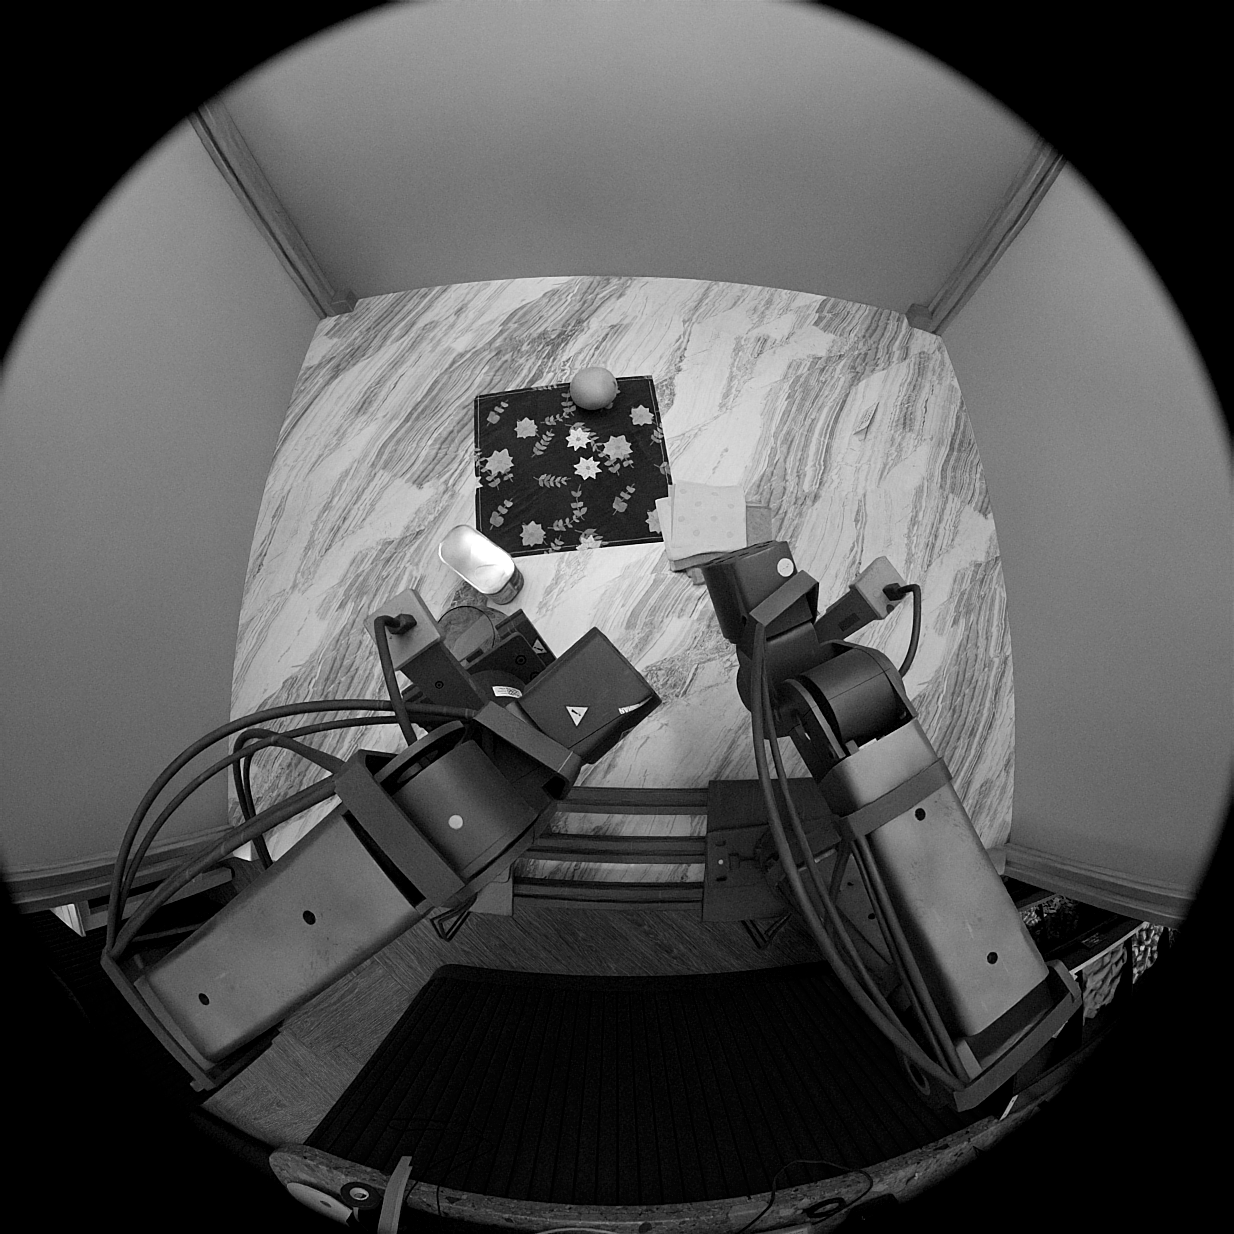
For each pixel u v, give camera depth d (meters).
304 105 0.335
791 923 1.295
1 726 0.224
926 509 0.667
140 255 0.312
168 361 0.432
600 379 0.640
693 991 1.172
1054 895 0.817
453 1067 0.787
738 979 1.218
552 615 0.648
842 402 0.703
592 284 0.757
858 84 0.315
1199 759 0.242
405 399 0.719
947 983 0.157
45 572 0.296
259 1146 1.001
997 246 0.487
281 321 0.654
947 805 0.205
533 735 0.236
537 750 0.232
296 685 0.638
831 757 0.236
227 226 0.446
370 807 0.165
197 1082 0.110
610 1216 0.367
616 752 0.614
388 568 0.666
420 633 0.262
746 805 0.563
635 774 0.608
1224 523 0.211
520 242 0.679
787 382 0.710
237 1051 0.146
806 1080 0.710
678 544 0.649
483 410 0.708
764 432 0.693
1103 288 0.313
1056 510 0.512
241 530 0.651
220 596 0.611
